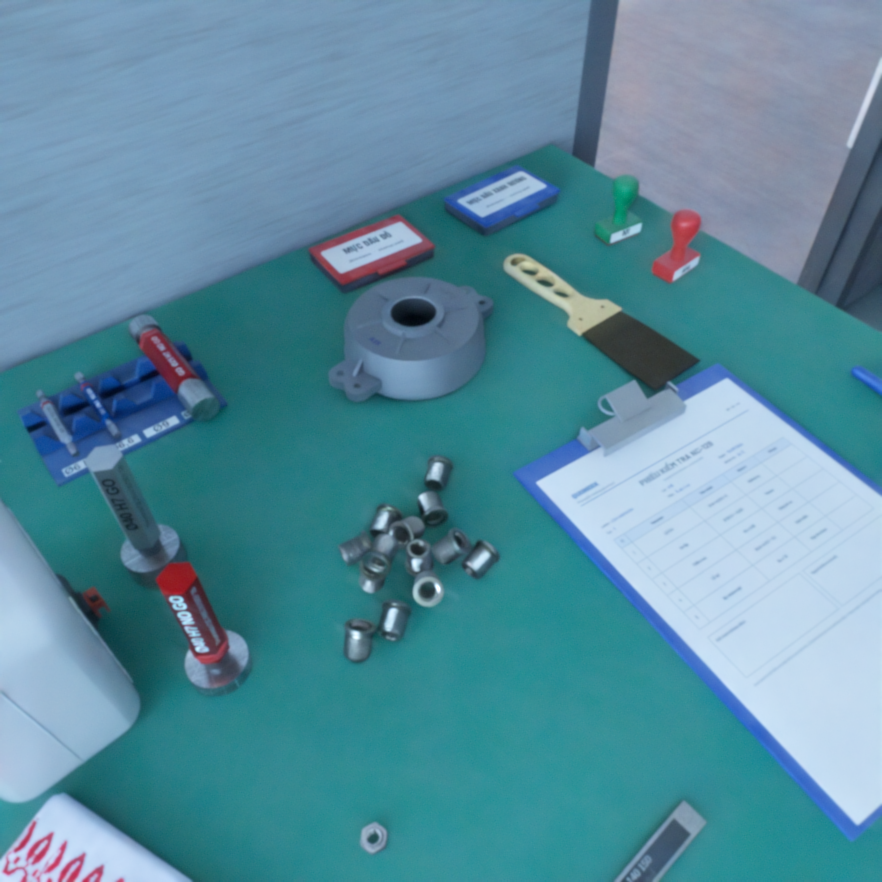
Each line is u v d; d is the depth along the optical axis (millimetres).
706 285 777
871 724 481
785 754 470
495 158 954
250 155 751
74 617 382
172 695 502
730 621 528
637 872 428
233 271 819
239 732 486
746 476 611
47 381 697
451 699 498
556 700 497
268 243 825
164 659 519
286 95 737
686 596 541
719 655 512
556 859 437
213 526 590
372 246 801
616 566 558
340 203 851
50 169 648
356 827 449
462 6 796
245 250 813
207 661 482
